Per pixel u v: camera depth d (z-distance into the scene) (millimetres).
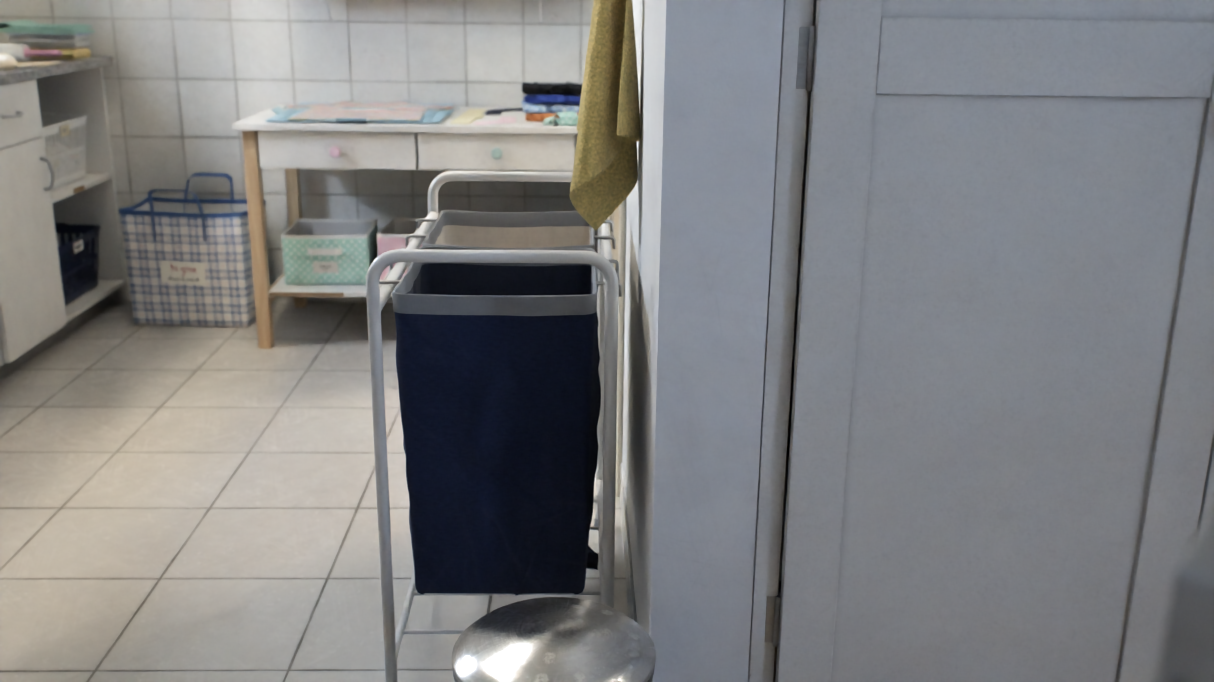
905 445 1569
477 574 1876
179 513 2648
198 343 3871
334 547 2500
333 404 3336
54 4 4046
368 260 3860
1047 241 1493
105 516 2628
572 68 4156
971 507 1598
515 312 1740
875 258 1494
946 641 1658
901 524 1603
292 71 4132
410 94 4167
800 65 1434
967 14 1410
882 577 1626
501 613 1506
